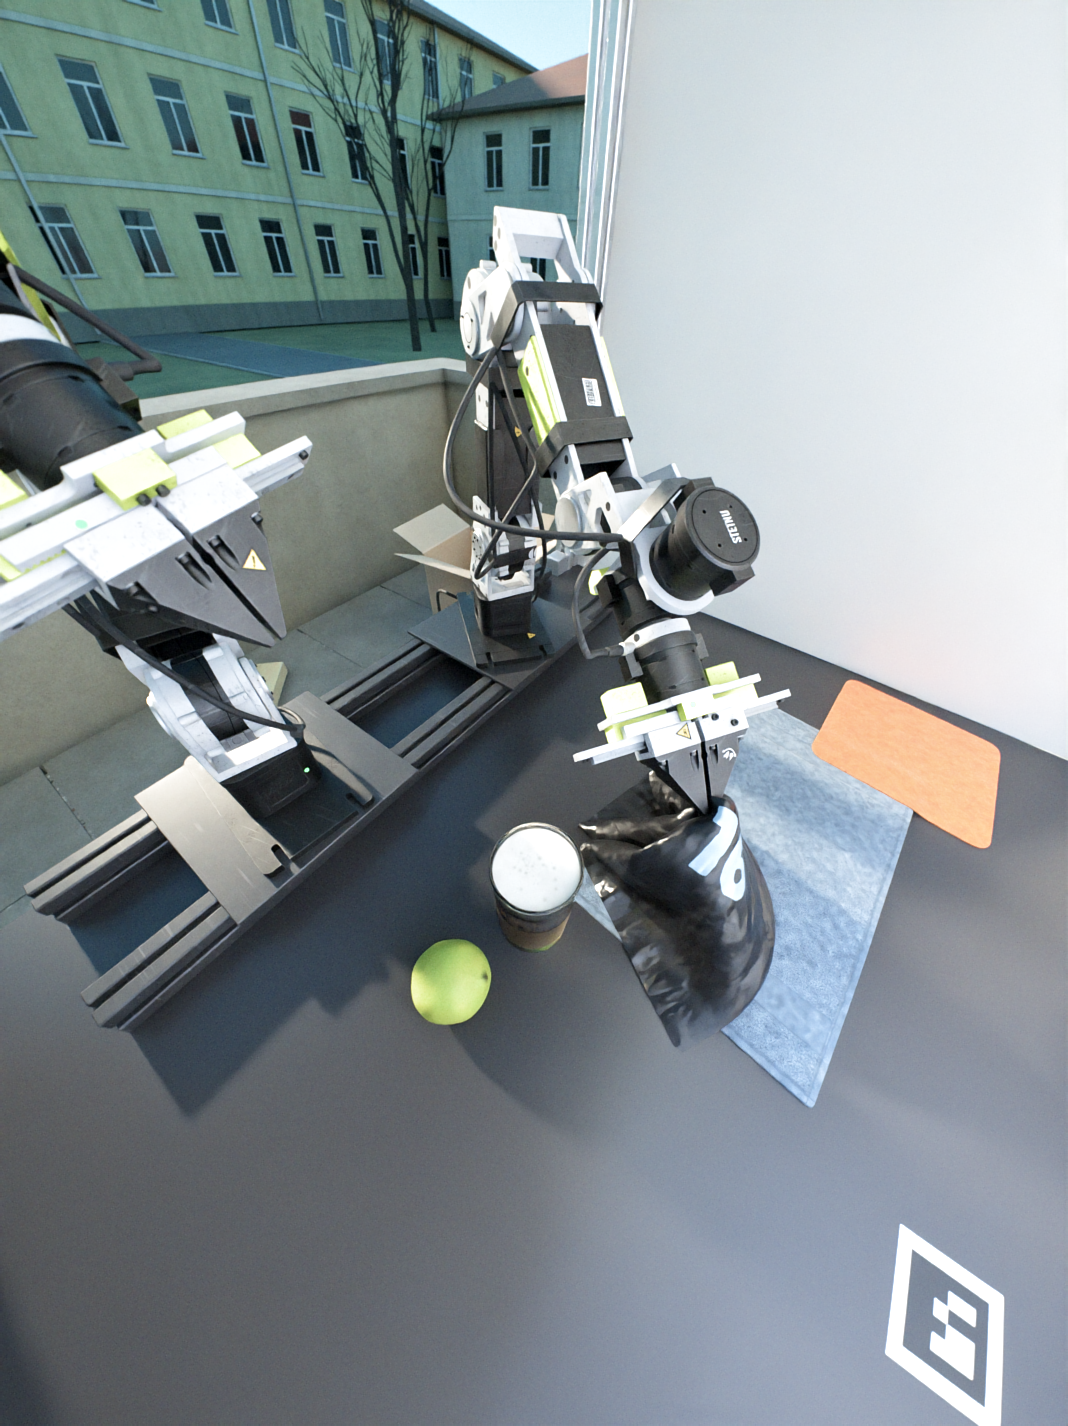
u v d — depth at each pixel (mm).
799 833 518
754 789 560
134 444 189
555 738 610
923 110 385
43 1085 328
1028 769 612
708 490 274
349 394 1712
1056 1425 234
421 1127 328
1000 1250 289
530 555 581
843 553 654
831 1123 339
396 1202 299
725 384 617
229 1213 289
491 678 625
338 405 1724
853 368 528
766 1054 366
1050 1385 245
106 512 188
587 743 606
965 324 452
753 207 494
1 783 1363
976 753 626
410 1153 317
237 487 224
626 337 654
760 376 588
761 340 564
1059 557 514
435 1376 247
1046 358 432
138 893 436
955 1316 267
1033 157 365
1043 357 433
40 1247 269
